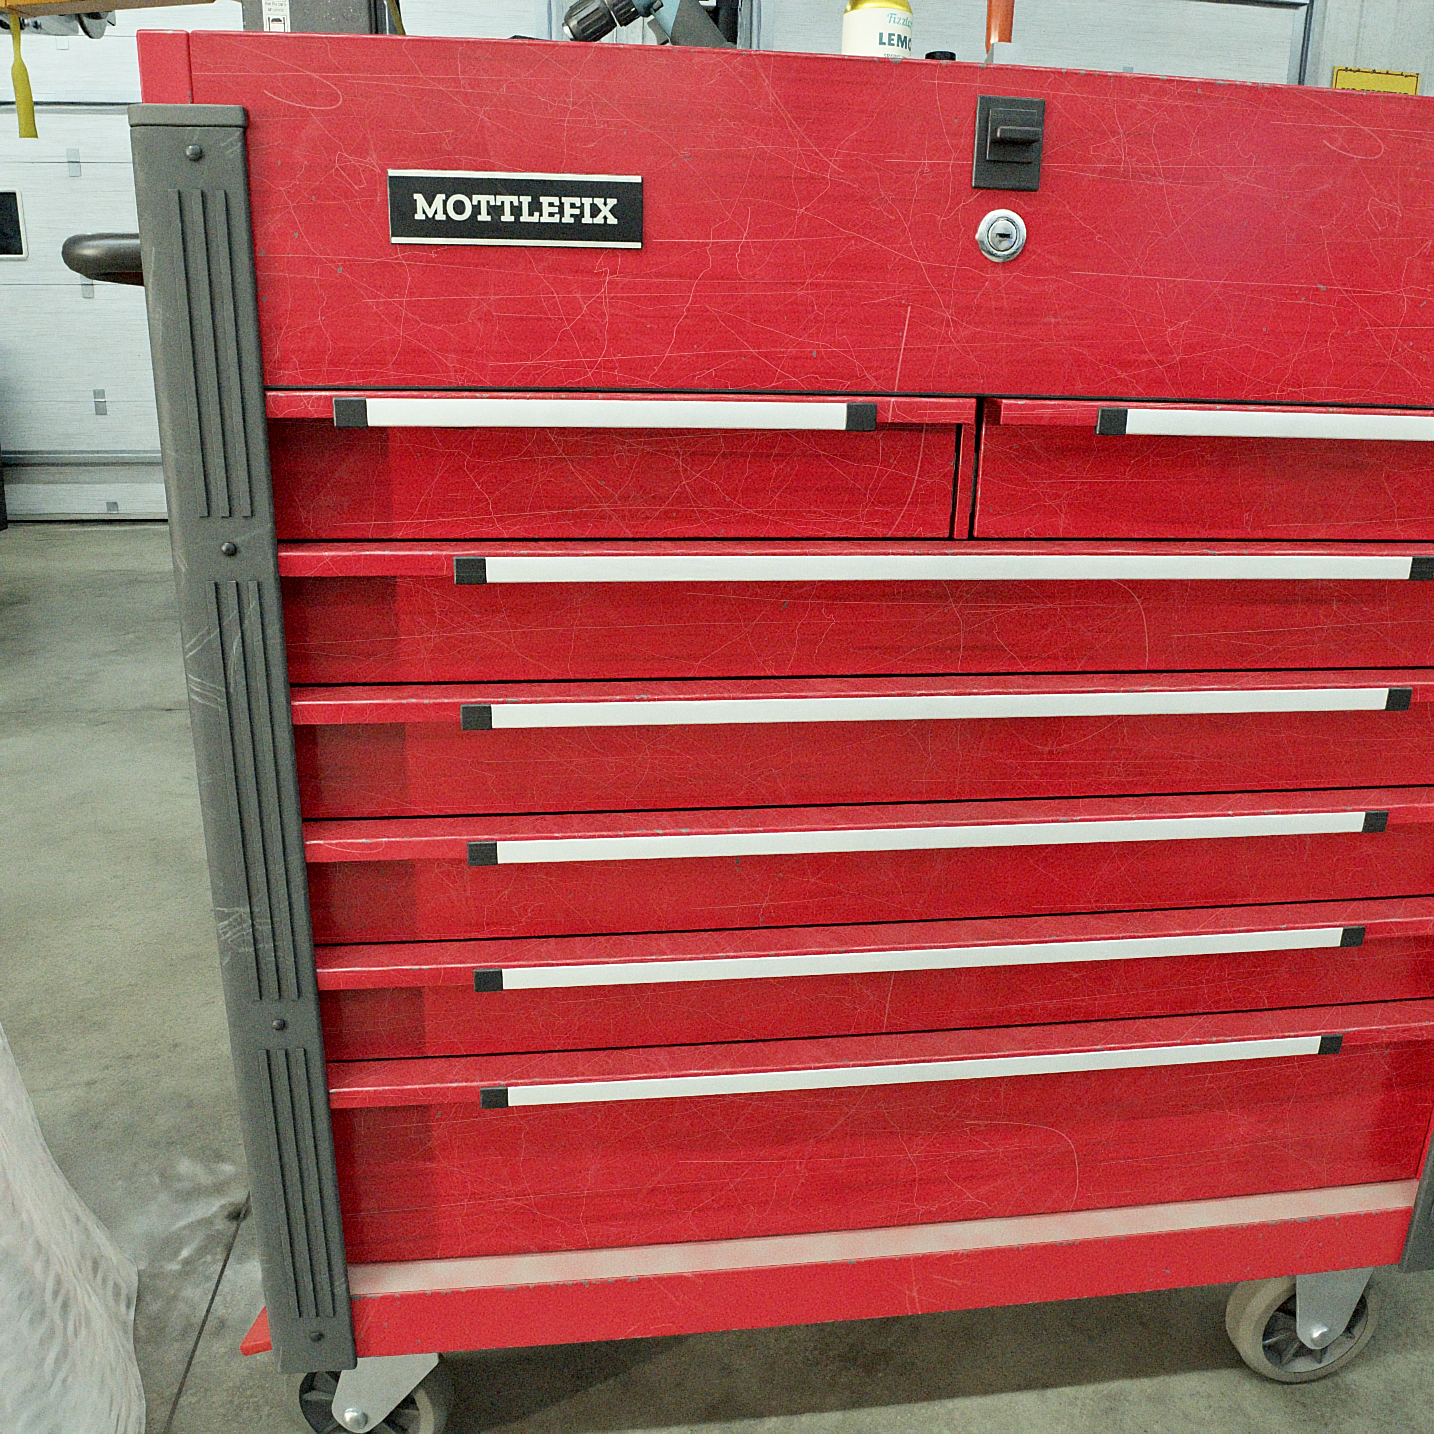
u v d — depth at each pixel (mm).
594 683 830
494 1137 931
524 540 1120
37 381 6269
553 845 827
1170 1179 1029
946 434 812
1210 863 939
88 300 6186
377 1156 923
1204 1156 1026
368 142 687
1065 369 777
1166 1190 1032
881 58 708
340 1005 881
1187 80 733
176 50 660
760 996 923
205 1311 1224
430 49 677
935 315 757
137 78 5911
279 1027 834
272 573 745
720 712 813
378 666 811
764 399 757
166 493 727
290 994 828
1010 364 772
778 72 703
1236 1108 1015
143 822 2477
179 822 2482
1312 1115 1028
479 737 834
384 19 2683
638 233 718
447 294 717
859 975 928
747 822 852
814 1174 979
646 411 749
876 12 1098
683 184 716
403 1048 898
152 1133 1503
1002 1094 979
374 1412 1015
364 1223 940
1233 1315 1141
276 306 707
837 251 738
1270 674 888
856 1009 937
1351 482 859
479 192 700
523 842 823
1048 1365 1180
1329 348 795
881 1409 1128
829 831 850
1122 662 878
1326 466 853
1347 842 950
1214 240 764
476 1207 948
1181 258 765
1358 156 759
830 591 835
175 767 2800
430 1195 939
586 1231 968
